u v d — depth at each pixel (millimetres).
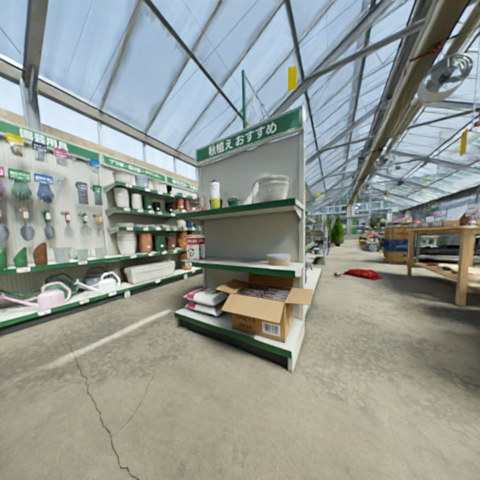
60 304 1482
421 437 555
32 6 1240
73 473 493
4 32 1339
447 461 496
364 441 549
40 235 1621
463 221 1600
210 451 535
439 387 728
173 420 628
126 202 2028
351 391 722
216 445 549
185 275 2706
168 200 2756
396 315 1357
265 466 496
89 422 630
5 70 1506
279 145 1091
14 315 1302
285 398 700
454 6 1734
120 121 2150
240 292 1121
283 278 1126
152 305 1701
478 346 974
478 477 462
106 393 746
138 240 2241
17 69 1562
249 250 1275
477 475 466
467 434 559
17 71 1562
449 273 1873
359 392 716
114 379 819
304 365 872
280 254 1094
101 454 535
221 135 3301
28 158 1550
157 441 565
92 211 1966
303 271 1070
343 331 1160
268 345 874
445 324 1209
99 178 2011
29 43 1369
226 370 854
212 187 1120
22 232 1425
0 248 1428
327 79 3263
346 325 1234
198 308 1232
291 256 1111
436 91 2254
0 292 1431
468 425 585
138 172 2383
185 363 909
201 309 1216
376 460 502
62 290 1574
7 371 890
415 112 3189
